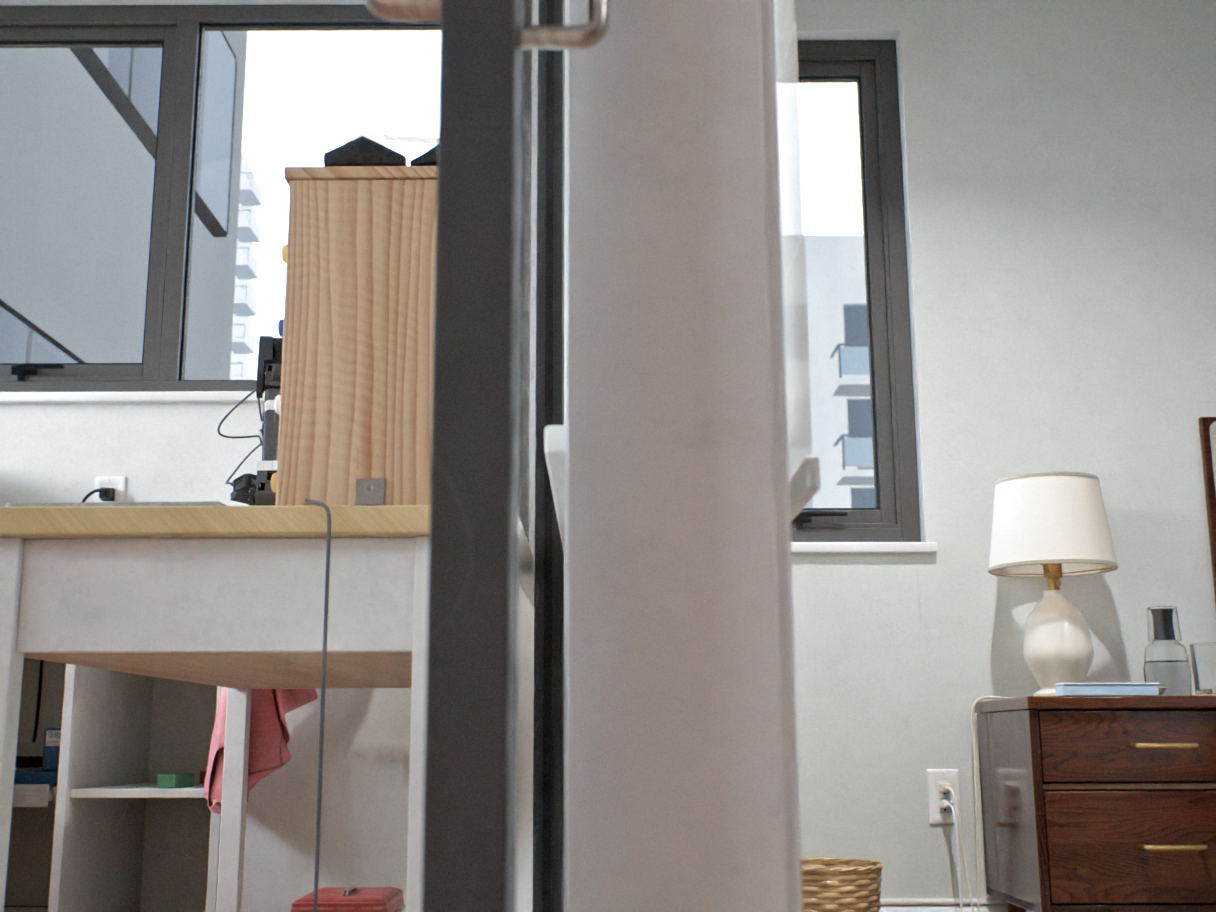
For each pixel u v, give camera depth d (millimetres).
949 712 3112
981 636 3146
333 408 1526
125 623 1495
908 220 3360
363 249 1563
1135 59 3431
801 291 1098
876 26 3449
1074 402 3255
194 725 3064
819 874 2744
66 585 1503
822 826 3062
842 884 2743
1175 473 3221
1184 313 3299
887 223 3394
